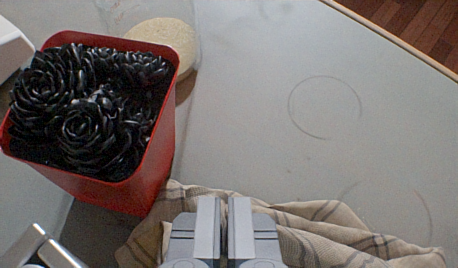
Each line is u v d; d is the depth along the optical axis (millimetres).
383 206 342
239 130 373
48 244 209
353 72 393
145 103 279
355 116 375
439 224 334
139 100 281
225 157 363
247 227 136
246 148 366
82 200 348
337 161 359
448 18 1569
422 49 1510
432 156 358
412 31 1544
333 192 349
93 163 244
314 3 427
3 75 384
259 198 348
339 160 359
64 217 346
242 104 383
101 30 422
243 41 410
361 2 1603
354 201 345
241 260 122
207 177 357
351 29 413
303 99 383
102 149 239
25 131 250
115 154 251
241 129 373
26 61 411
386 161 358
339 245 204
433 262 306
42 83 250
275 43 408
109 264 329
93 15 431
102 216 346
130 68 265
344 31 412
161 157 318
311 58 400
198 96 387
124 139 251
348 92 385
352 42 407
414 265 306
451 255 324
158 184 333
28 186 357
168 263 117
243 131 372
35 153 268
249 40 410
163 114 288
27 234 211
